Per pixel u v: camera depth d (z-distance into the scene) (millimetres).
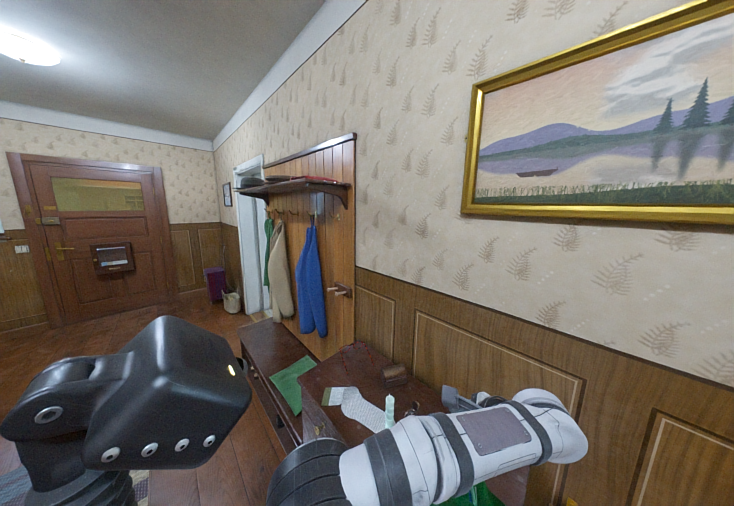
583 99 470
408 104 797
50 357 2109
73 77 1773
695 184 382
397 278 928
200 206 3479
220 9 1133
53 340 2367
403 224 873
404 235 876
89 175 2645
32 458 105
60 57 1529
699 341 402
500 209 596
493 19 580
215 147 3390
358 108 990
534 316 585
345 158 1073
